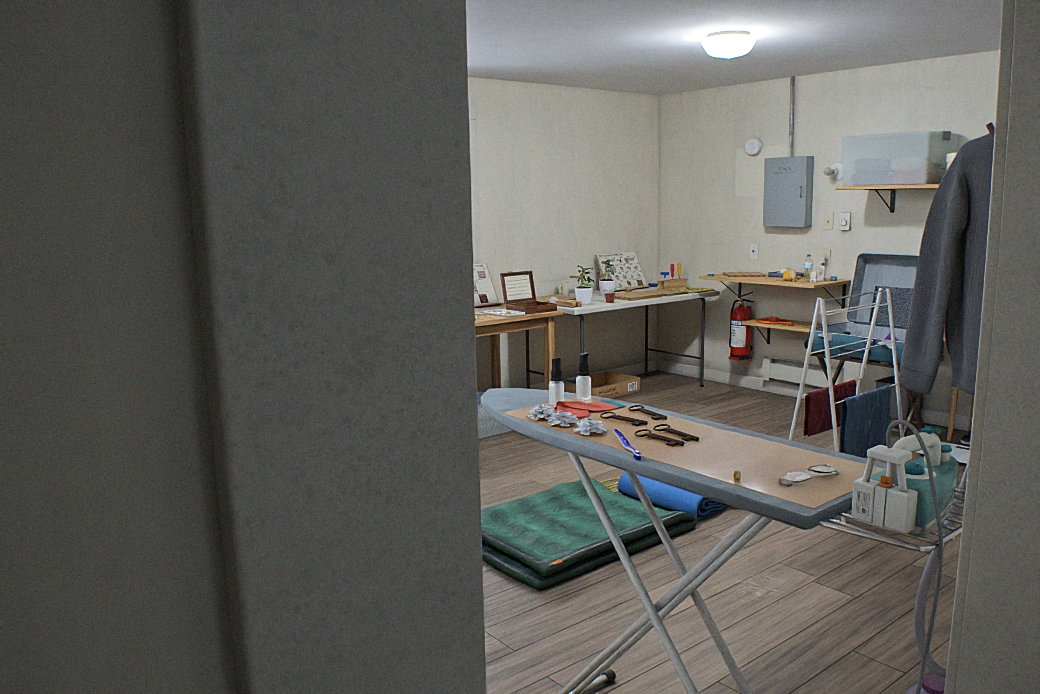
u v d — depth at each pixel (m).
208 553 0.303
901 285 5.119
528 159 5.804
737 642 2.661
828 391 3.788
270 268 0.285
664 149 6.578
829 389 3.501
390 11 0.300
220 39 0.264
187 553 0.298
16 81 0.244
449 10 0.316
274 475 0.297
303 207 0.290
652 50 4.543
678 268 6.396
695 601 1.983
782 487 1.552
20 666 0.267
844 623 2.757
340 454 0.312
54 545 0.269
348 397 0.311
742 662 2.543
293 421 0.298
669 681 2.453
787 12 3.620
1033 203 0.966
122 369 0.276
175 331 0.285
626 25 3.873
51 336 0.260
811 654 2.574
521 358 6.012
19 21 0.242
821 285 5.233
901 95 5.019
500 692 2.418
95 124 0.260
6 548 0.260
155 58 0.268
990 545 1.059
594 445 1.850
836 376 5.178
